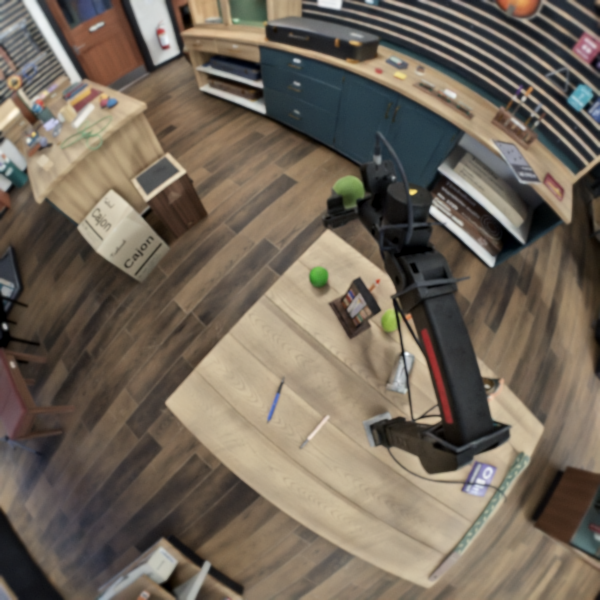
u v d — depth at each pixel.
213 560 1.053
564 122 0.735
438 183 1.626
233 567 1.044
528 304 1.605
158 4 1.693
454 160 1.388
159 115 2.168
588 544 0.570
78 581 0.786
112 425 1.294
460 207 1.571
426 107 1.044
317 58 1.157
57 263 1.622
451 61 0.972
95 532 1.009
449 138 1.102
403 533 0.535
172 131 2.057
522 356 1.483
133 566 0.873
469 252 1.711
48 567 0.761
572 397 1.368
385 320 0.680
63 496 1.064
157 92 2.361
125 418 1.317
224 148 1.953
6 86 1.018
